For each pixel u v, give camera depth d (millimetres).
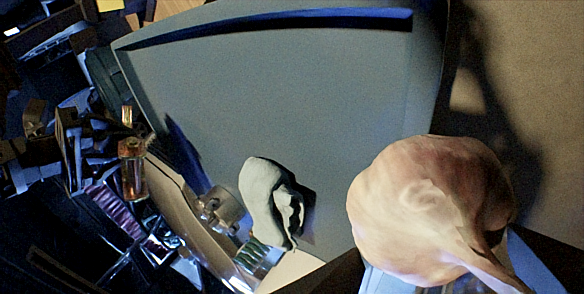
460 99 794
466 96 773
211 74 184
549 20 446
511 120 711
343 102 131
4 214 3820
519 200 869
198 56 178
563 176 669
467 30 631
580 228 707
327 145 162
